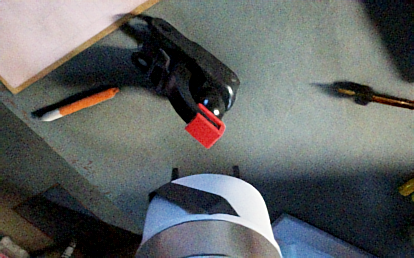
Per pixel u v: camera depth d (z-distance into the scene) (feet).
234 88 1.207
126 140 1.557
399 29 1.089
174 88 1.074
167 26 1.158
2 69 1.410
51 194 6.474
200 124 1.035
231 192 0.631
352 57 1.166
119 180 1.727
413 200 1.470
